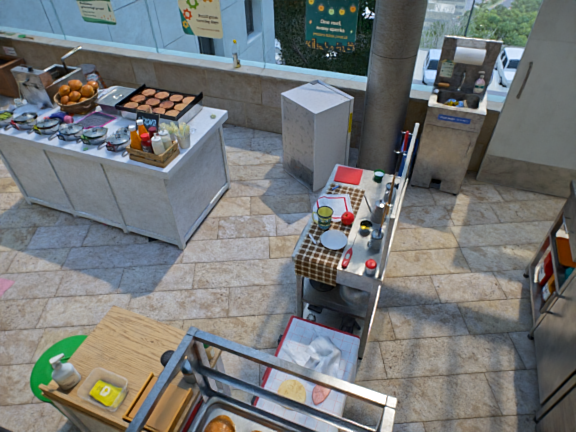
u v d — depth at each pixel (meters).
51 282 3.161
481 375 2.545
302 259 2.163
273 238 3.470
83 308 2.976
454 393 2.465
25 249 3.428
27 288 3.122
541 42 3.059
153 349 1.745
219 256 3.330
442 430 2.312
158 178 2.890
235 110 4.729
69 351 2.070
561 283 2.449
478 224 3.548
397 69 3.280
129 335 1.798
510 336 2.741
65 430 2.353
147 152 2.800
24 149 3.316
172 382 1.636
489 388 2.484
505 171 3.824
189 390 1.560
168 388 1.582
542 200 3.765
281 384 2.069
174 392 1.569
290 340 2.270
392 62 3.247
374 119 3.638
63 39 5.184
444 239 3.421
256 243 3.430
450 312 2.891
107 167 3.059
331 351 2.150
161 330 1.814
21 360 2.682
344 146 3.815
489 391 2.470
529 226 3.516
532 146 3.582
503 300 2.957
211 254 3.348
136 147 2.848
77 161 3.152
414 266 3.211
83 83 3.753
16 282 3.167
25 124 3.225
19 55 5.456
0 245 3.468
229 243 3.436
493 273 3.147
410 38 3.123
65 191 3.496
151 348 1.749
